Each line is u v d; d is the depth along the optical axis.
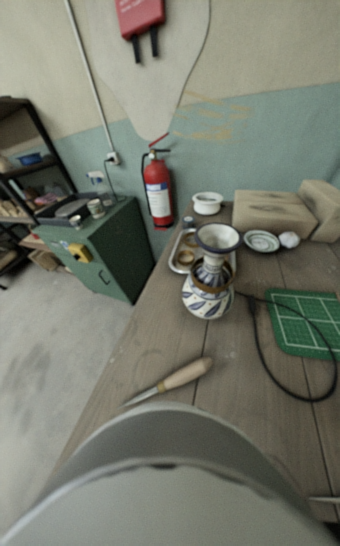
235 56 0.407
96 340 1.042
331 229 0.331
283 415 0.157
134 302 1.223
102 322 1.146
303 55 0.362
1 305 1.397
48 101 0.677
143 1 0.359
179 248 0.408
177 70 0.470
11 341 1.093
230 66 0.427
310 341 0.206
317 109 0.427
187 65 0.453
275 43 0.363
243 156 0.608
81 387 0.830
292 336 0.215
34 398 0.802
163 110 0.575
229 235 0.165
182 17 0.377
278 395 0.171
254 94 0.455
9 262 1.652
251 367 0.198
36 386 0.848
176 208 0.946
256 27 0.354
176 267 0.360
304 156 0.529
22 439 0.670
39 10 0.444
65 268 1.443
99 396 0.194
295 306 0.249
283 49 0.366
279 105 0.453
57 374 0.892
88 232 0.667
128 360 0.227
